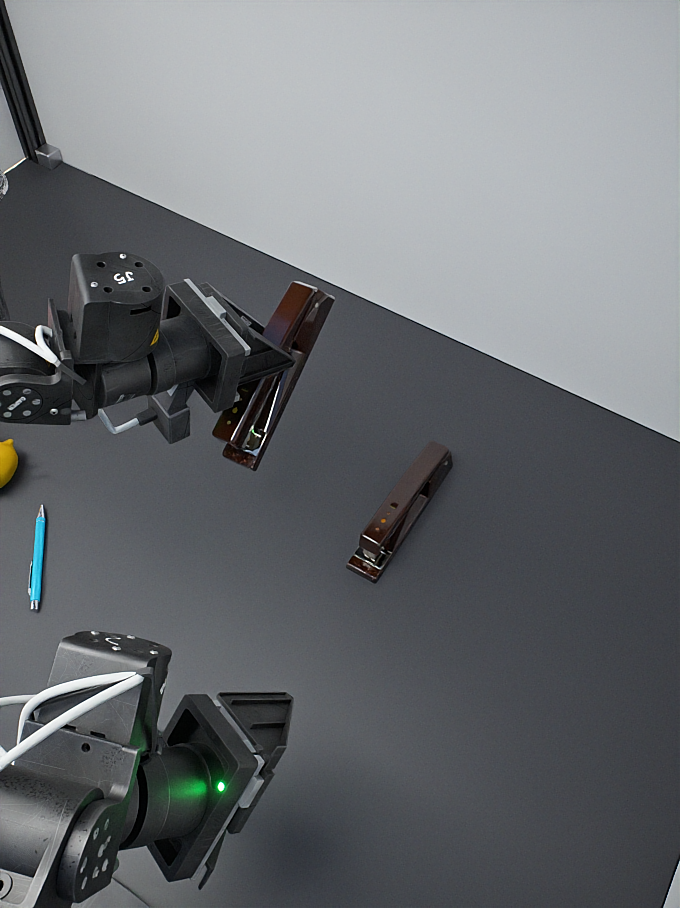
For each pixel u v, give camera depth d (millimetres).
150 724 495
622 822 794
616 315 980
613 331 999
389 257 1119
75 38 1156
